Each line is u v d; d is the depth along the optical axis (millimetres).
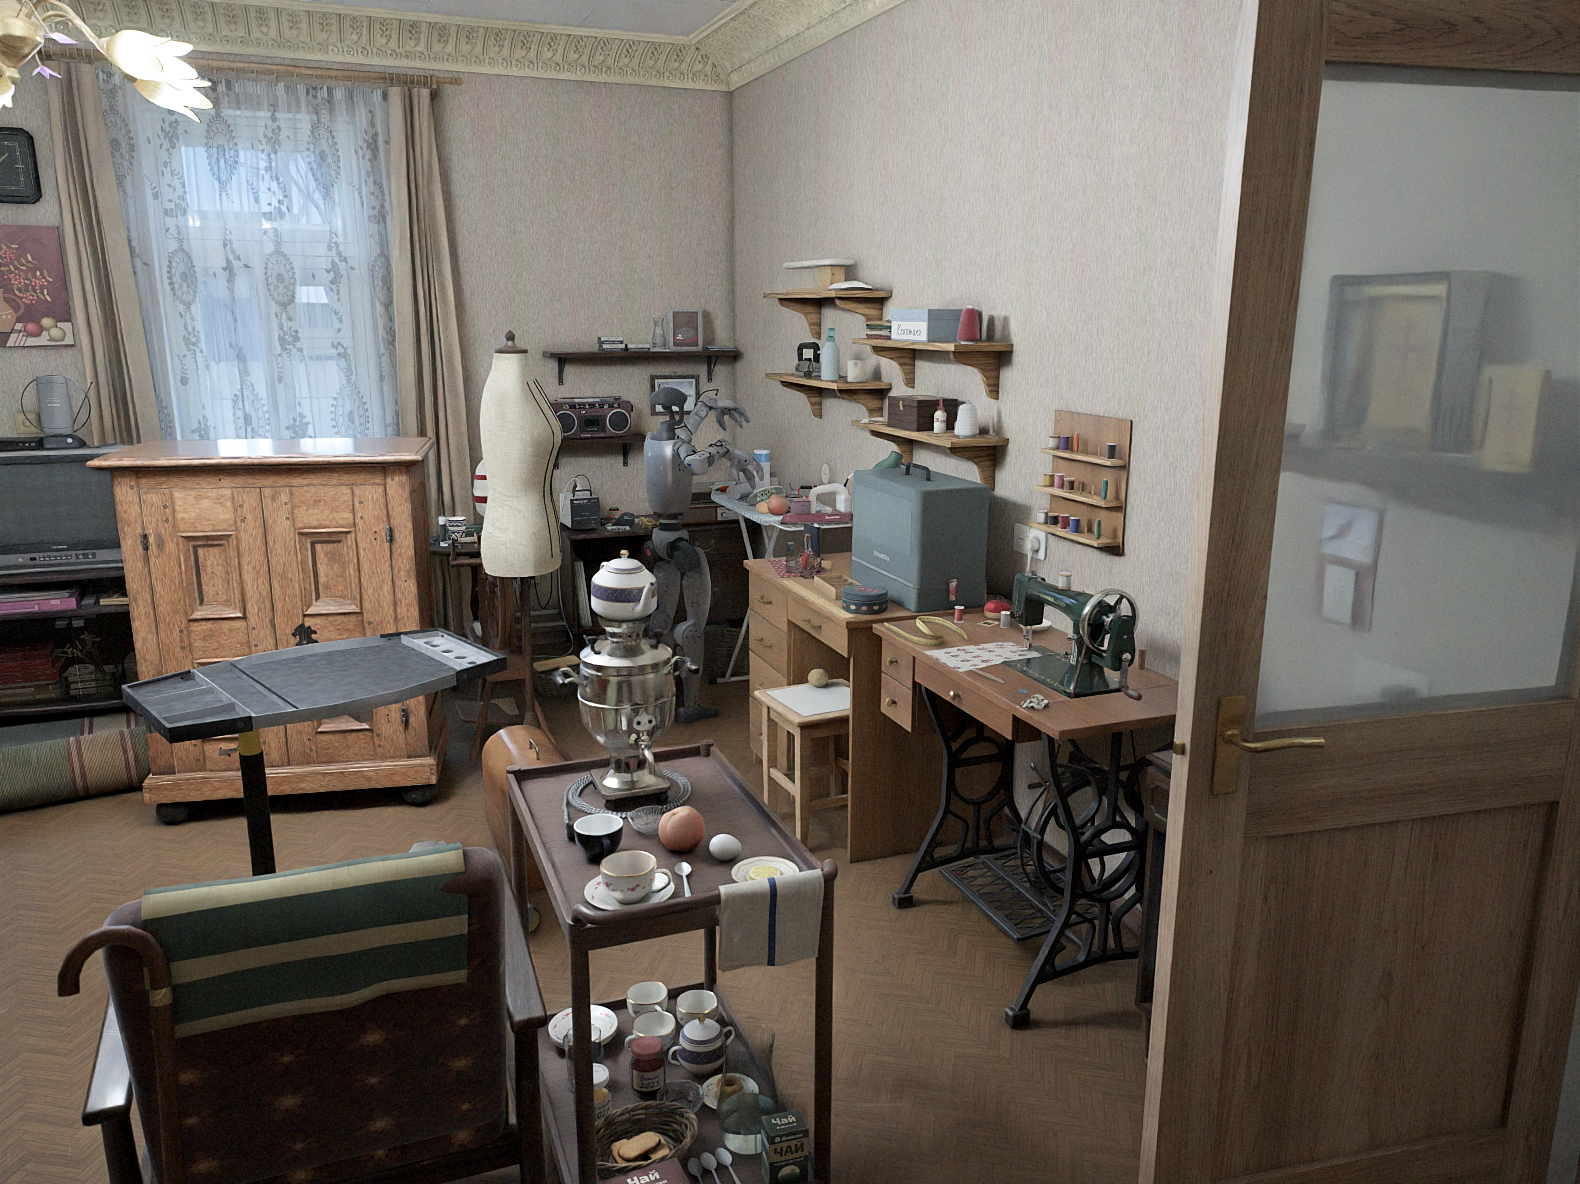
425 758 3894
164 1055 1487
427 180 5014
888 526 3530
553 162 5377
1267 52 1487
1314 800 1785
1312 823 1794
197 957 1518
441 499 5381
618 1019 2550
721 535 5597
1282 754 1749
